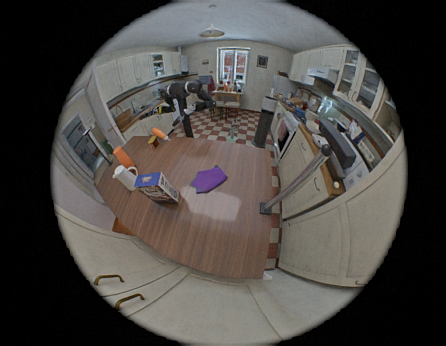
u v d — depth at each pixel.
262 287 0.285
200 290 0.207
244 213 0.459
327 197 0.458
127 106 1.015
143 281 0.111
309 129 0.782
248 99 2.698
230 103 2.148
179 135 2.100
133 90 0.955
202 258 0.323
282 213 1.071
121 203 0.407
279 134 1.397
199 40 0.996
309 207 0.631
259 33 0.605
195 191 0.507
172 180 0.546
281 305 0.101
